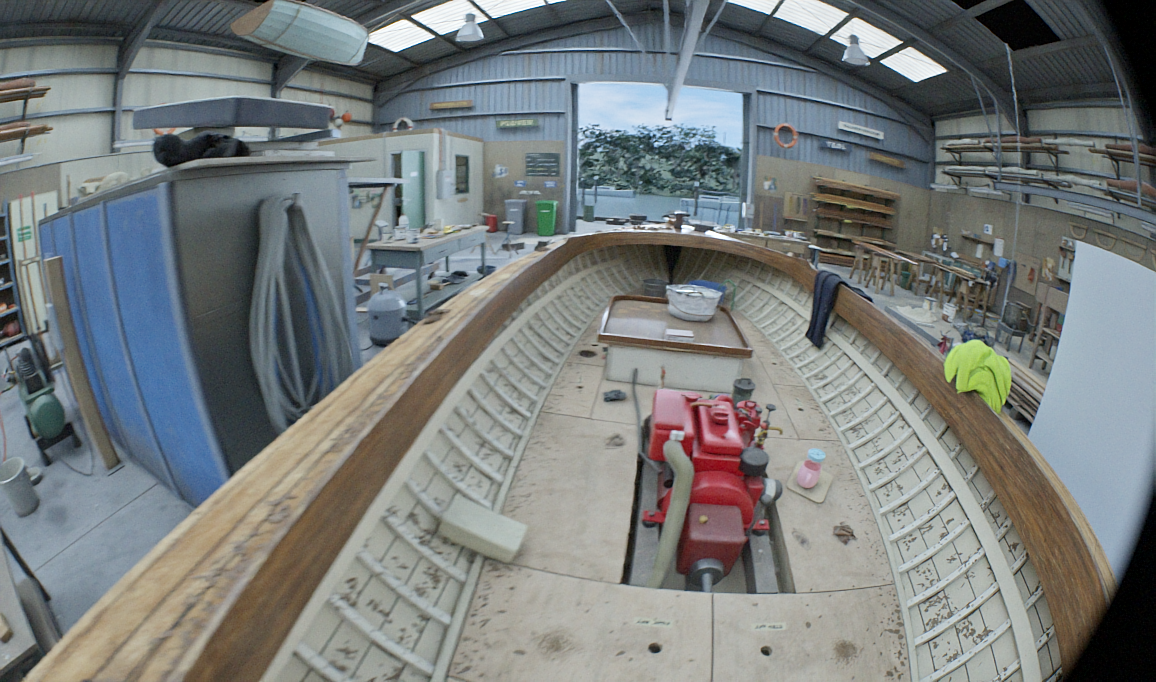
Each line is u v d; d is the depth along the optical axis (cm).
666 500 118.7
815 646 60.2
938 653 37.7
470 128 1107.2
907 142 736.1
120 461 166.5
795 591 78.9
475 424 150.9
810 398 178.1
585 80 960.4
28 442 147.2
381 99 1141.8
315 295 150.5
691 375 192.7
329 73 928.3
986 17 213.4
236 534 49.5
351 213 943.6
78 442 165.3
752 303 318.1
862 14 469.1
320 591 66.2
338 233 168.2
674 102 471.4
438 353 108.7
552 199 1075.9
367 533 85.5
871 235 829.8
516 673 68.0
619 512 118.9
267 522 53.1
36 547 83.2
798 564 87.3
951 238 644.0
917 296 580.5
